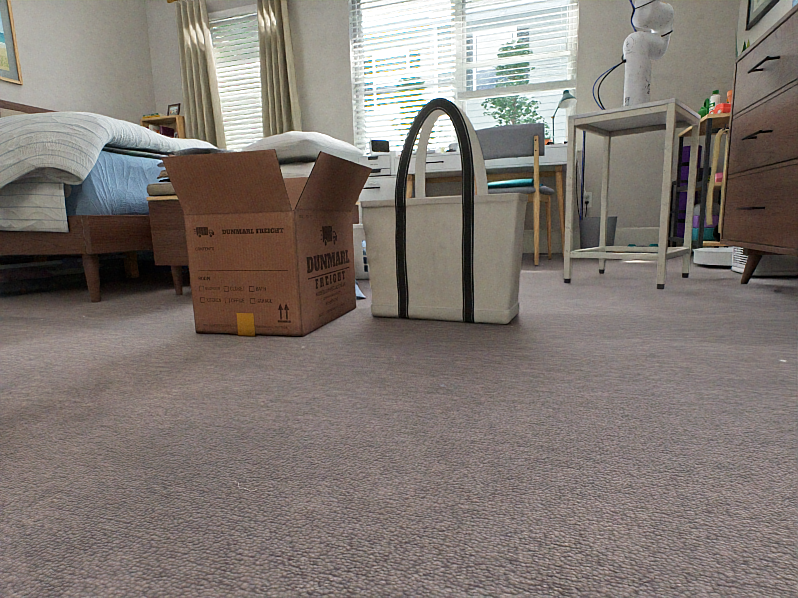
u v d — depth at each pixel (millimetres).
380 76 4067
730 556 392
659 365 891
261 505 482
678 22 3282
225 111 4499
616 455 562
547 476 521
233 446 613
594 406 708
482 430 639
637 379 819
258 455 587
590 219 3124
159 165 1867
